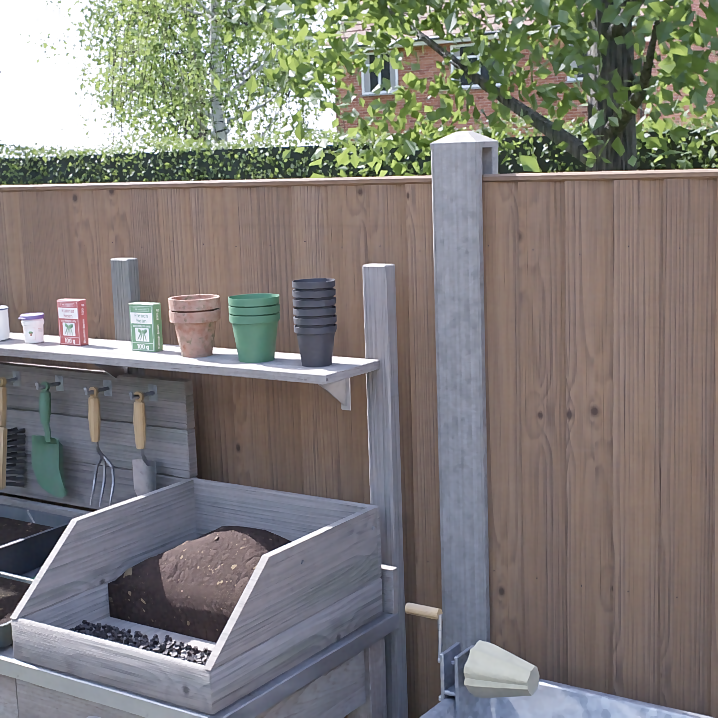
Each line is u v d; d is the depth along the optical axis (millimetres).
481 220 2547
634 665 2526
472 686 2366
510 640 2684
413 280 2675
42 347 2989
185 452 2953
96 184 3156
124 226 3132
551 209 2477
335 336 2811
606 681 2572
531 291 2524
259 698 2278
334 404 2854
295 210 2820
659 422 2422
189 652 2423
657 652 2499
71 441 3169
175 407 2949
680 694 2479
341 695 2582
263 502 2777
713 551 2391
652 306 2392
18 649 2475
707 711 2459
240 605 2258
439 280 2609
